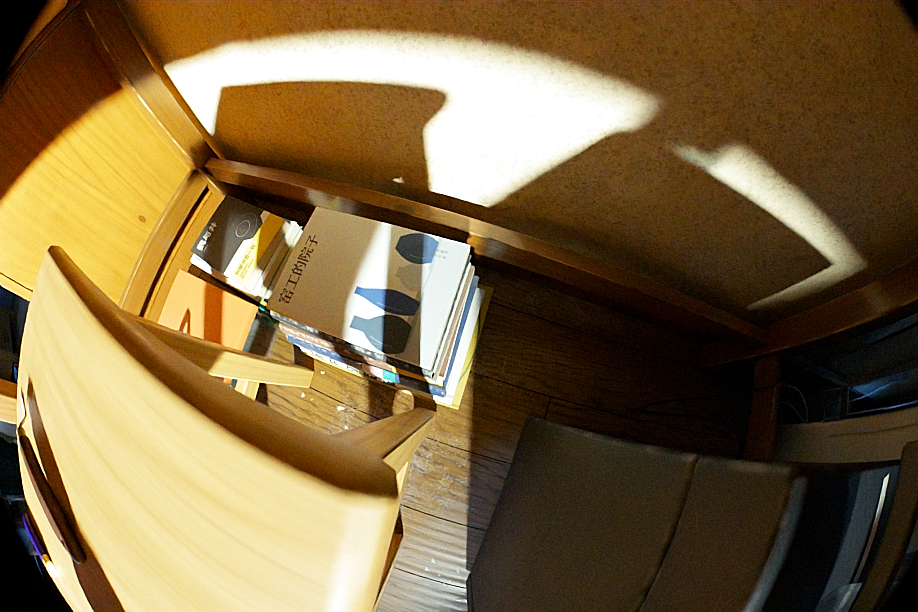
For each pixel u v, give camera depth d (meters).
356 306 0.301
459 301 0.351
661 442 0.460
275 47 0.214
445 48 0.201
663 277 0.401
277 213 0.578
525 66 0.199
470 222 0.369
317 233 0.327
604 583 0.110
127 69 0.153
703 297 0.402
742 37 0.100
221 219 0.422
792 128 0.130
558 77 0.199
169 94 0.255
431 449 0.447
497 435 0.460
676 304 0.348
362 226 0.333
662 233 0.320
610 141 0.238
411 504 0.413
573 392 0.489
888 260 0.128
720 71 0.132
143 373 0.051
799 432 0.305
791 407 0.471
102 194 0.239
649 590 0.081
